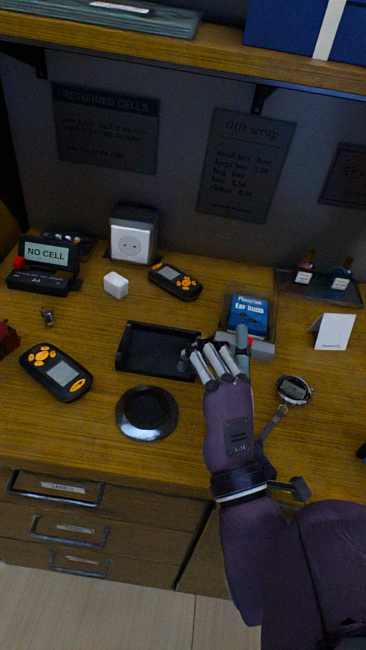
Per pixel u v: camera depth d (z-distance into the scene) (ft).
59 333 2.256
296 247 2.869
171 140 2.429
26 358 1.991
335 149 2.357
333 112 2.218
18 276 2.450
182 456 1.798
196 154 2.473
